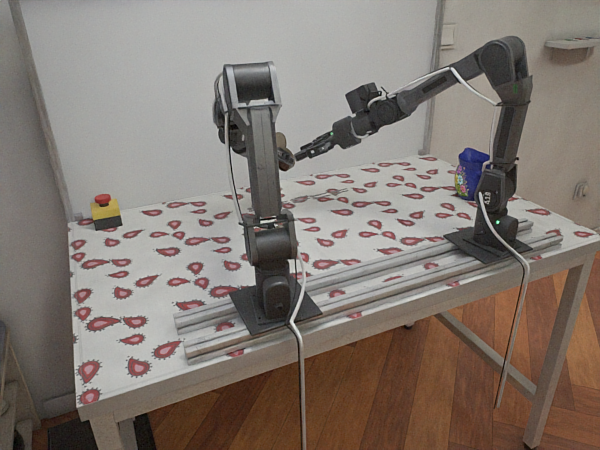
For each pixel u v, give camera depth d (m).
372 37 1.485
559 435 1.580
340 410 1.687
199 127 1.372
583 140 2.320
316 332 0.896
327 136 1.229
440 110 1.875
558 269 1.168
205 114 1.364
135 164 1.339
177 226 1.279
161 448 1.565
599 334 2.013
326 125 1.542
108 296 1.003
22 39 1.102
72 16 1.138
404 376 1.824
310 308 0.895
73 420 1.664
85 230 1.269
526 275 1.017
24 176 1.344
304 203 1.393
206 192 1.462
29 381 1.600
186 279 1.054
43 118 1.185
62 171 1.249
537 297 2.248
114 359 0.837
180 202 1.415
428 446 1.553
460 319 2.116
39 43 1.132
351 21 1.435
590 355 1.904
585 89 2.180
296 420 1.653
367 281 1.034
